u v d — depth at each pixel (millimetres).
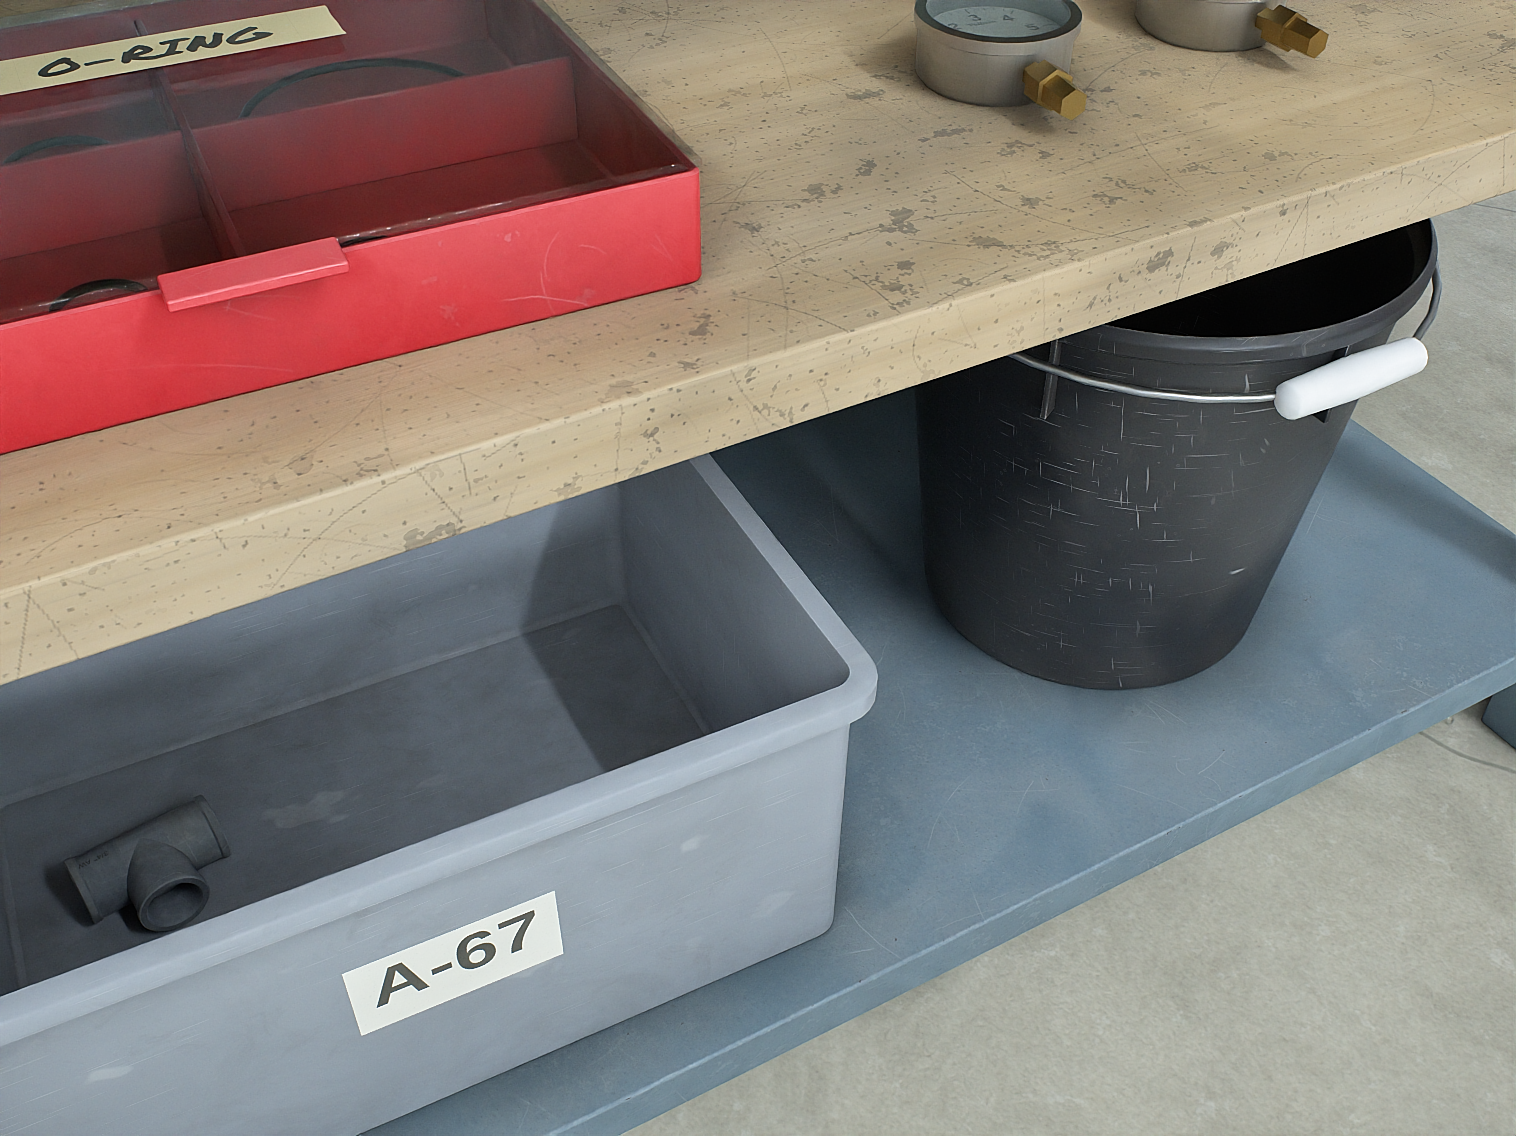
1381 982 875
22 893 766
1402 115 598
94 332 415
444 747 843
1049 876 784
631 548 890
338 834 797
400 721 858
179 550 401
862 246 516
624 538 897
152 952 535
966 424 797
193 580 409
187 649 810
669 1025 717
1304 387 690
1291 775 843
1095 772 837
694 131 582
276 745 844
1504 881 929
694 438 469
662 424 459
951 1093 821
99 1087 571
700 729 855
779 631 707
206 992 567
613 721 859
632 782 596
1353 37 658
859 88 613
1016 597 853
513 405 445
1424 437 1277
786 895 715
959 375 780
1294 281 890
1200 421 726
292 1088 628
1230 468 753
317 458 425
